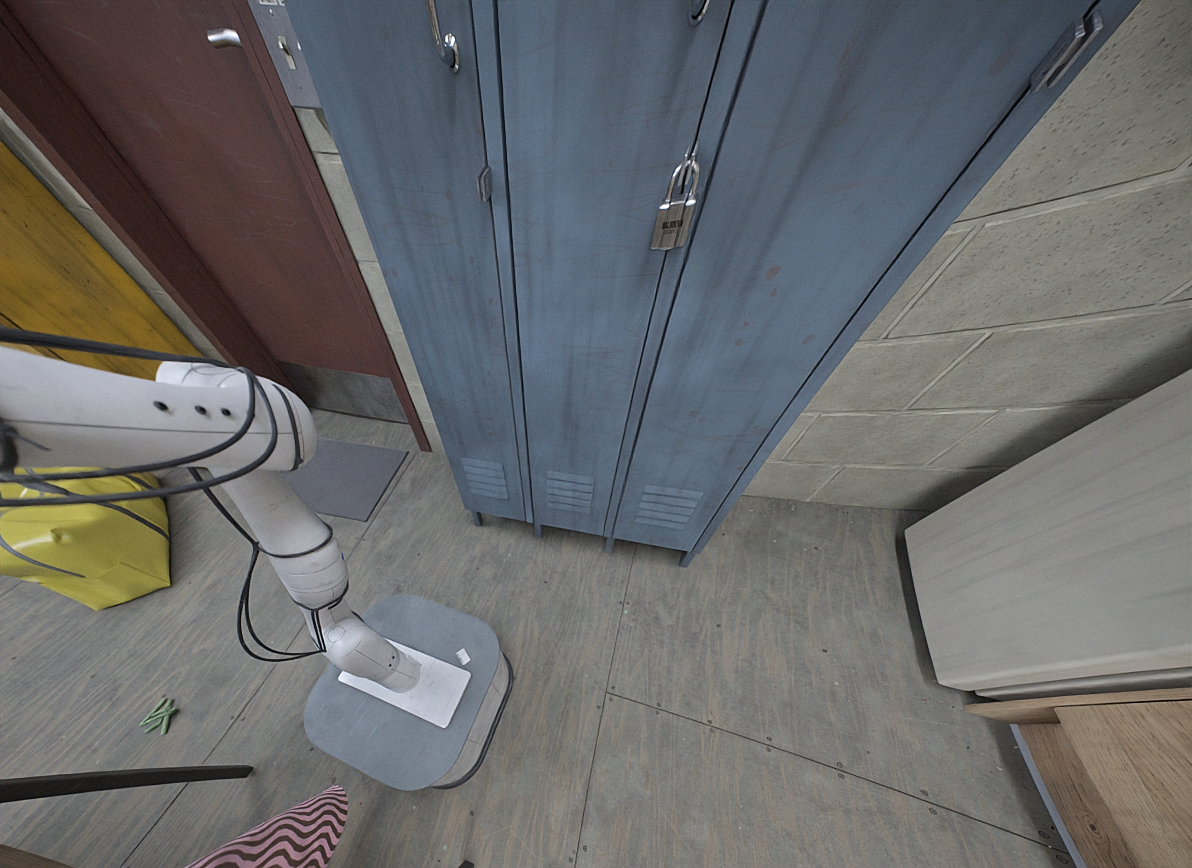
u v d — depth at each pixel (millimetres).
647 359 744
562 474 1082
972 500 1115
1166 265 878
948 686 1048
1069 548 909
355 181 685
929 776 998
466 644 978
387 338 1397
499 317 767
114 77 1288
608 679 1181
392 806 1073
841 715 1070
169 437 300
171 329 1713
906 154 516
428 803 1065
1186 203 826
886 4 463
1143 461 872
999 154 511
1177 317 928
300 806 505
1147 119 770
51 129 1345
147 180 1467
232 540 1682
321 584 534
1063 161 798
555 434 966
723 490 956
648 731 1091
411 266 751
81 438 265
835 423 1176
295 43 903
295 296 1581
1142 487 858
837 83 491
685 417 820
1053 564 921
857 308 619
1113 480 894
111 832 1150
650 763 1051
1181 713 802
